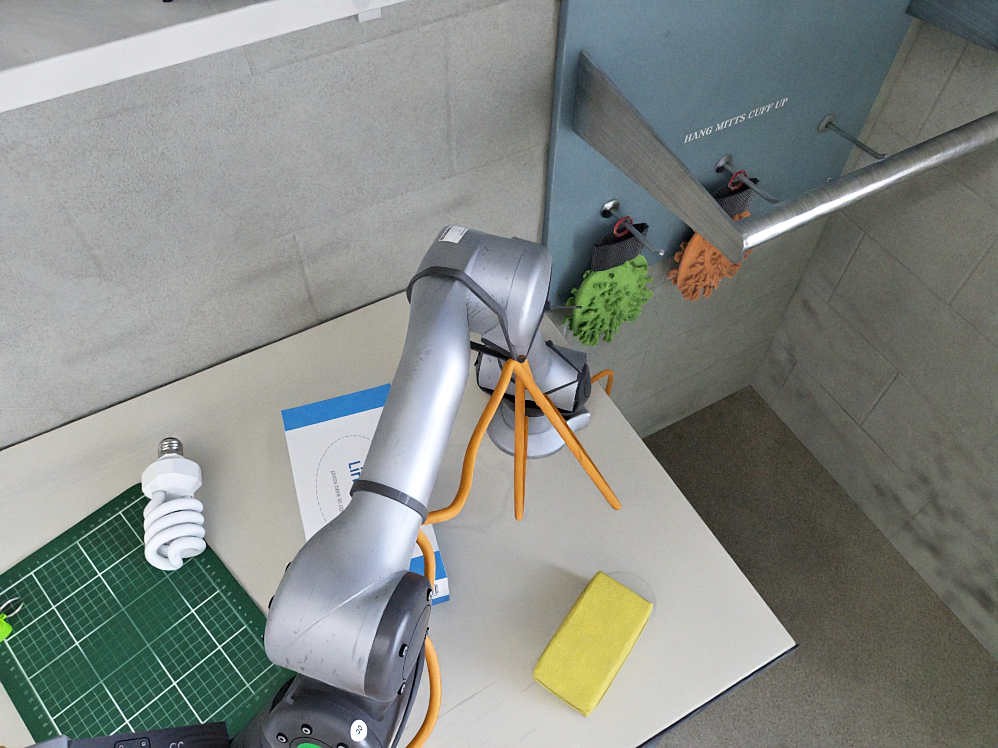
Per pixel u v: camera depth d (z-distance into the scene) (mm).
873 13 1113
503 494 890
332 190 887
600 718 755
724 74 1048
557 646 758
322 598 388
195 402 956
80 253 786
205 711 750
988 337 1345
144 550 842
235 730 741
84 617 800
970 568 1596
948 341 1422
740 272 1540
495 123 936
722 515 1818
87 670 770
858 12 1094
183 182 786
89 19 435
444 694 765
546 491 893
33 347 840
